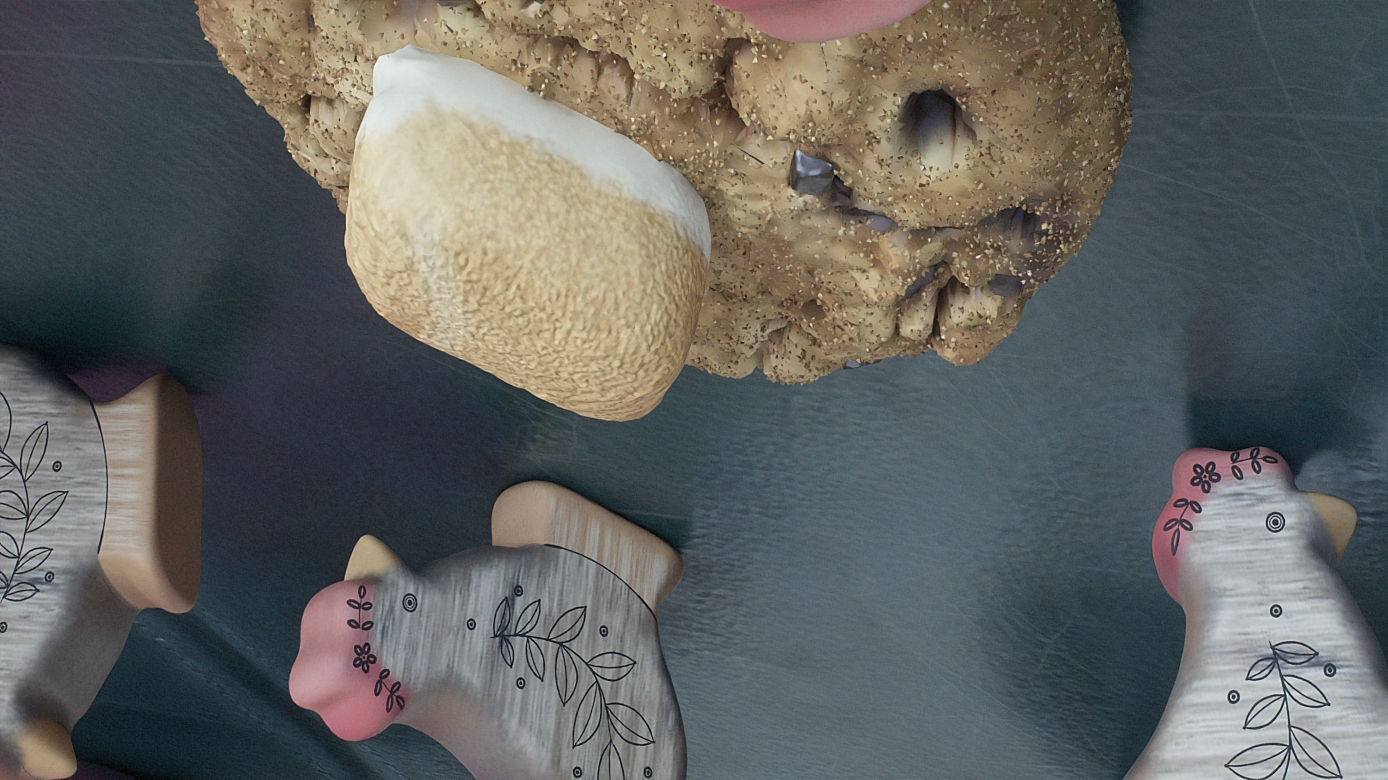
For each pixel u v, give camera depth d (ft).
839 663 1.449
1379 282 0.978
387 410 1.314
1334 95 0.886
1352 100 0.886
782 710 1.536
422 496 1.399
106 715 1.920
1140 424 1.123
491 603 1.295
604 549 1.334
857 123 0.840
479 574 1.295
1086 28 0.826
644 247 0.867
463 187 0.846
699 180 0.896
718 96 0.867
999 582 1.300
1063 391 1.114
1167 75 0.902
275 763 1.907
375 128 0.848
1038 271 0.914
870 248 0.912
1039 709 1.431
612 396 0.892
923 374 1.133
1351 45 0.860
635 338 0.872
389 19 0.873
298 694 1.278
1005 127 0.832
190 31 1.044
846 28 0.667
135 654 1.766
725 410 1.214
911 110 0.849
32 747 1.275
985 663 1.395
